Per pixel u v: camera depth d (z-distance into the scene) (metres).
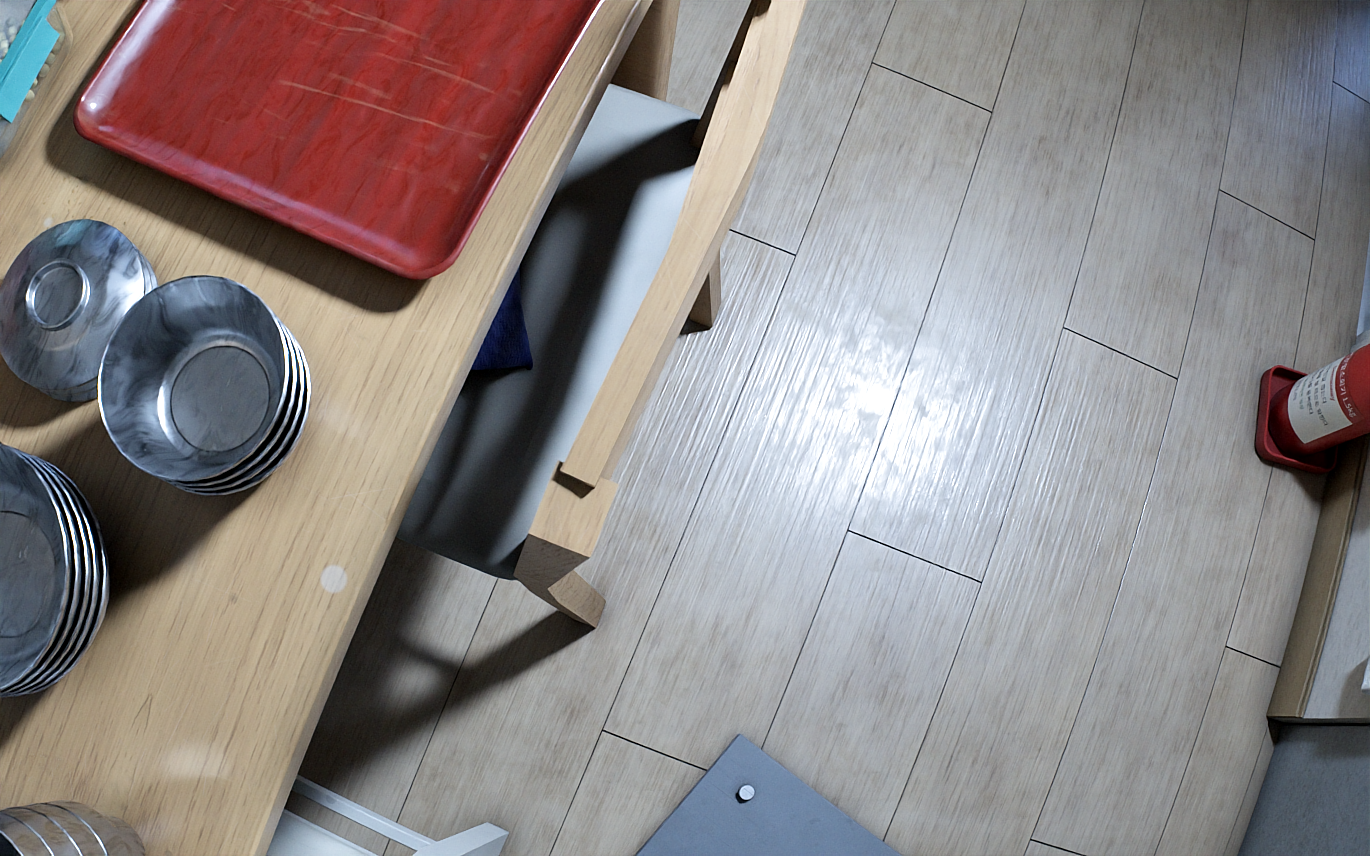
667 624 1.321
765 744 1.293
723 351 1.402
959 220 1.462
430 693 1.286
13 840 0.406
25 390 0.612
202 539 0.599
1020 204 1.473
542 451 0.888
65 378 0.586
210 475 0.508
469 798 1.260
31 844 0.418
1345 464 1.369
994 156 1.488
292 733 0.577
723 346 1.404
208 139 0.648
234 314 0.555
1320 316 1.466
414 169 0.649
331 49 0.666
